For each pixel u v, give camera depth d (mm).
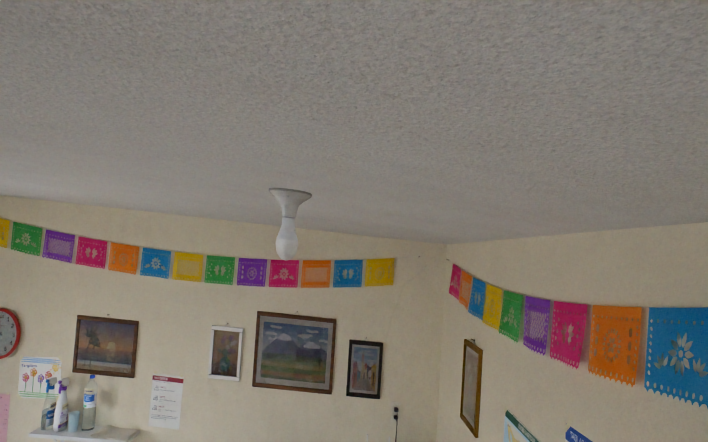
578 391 1288
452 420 2611
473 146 514
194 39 314
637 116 366
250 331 2965
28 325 2910
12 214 2935
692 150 439
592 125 400
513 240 1857
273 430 2944
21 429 2881
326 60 326
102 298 2936
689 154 453
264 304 2976
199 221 2982
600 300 1208
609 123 390
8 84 468
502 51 283
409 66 321
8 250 2925
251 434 2937
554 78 314
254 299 2975
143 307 2944
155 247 2963
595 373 1168
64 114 571
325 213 1631
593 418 1205
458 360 2569
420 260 3029
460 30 264
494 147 508
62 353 2911
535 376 1571
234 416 2938
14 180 1654
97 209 2958
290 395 2958
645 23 236
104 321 2912
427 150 556
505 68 307
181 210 2429
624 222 1003
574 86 323
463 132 465
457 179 721
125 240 2957
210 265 2957
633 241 1086
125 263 2932
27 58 387
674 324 920
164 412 2920
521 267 1756
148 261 2942
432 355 3006
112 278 2944
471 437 2239
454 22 256
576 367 1249
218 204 1749
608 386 1148
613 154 482
